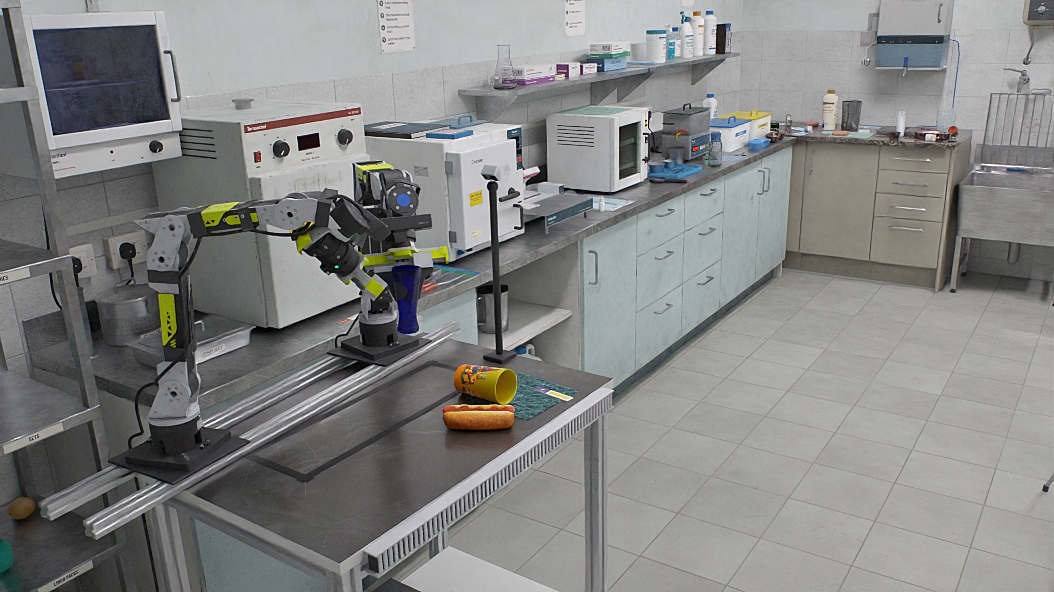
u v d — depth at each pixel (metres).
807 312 5.105
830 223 5.586
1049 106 5.262
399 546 1.505
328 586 1.490
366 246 2.102
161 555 1.819
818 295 5.386
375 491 1.644
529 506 3.231
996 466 3.407
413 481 1.674
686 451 3.587
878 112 5.797
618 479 3.394
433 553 2.597
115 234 2.495
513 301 3.719
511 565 2.896
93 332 2.471
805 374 4.277
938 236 5.254
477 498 1.674
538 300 3.669
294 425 1.901
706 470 3.439
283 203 1.558
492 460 1.744
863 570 2.817
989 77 5.392
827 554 2.903
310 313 2.464
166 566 1.820
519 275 3.687
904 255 5.392
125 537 2.172
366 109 3.238
